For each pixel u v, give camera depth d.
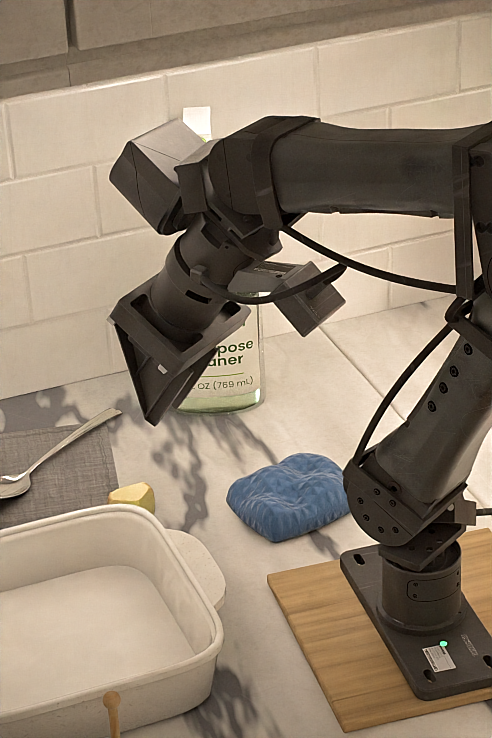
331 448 1.655
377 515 1.358
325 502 1.540
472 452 1.314
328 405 1.721
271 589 1.470
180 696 1.327
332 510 1.543
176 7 1.292
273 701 1.355
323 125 1.284
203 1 1.298
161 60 1.328
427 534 1.385
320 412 1.711
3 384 1.752
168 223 1.376
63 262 1.715
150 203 1.368
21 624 1.438
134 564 1.494
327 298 1.354
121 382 1.777
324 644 1.396
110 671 1.382
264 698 1.358
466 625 1.392
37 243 1.696
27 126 1.638
